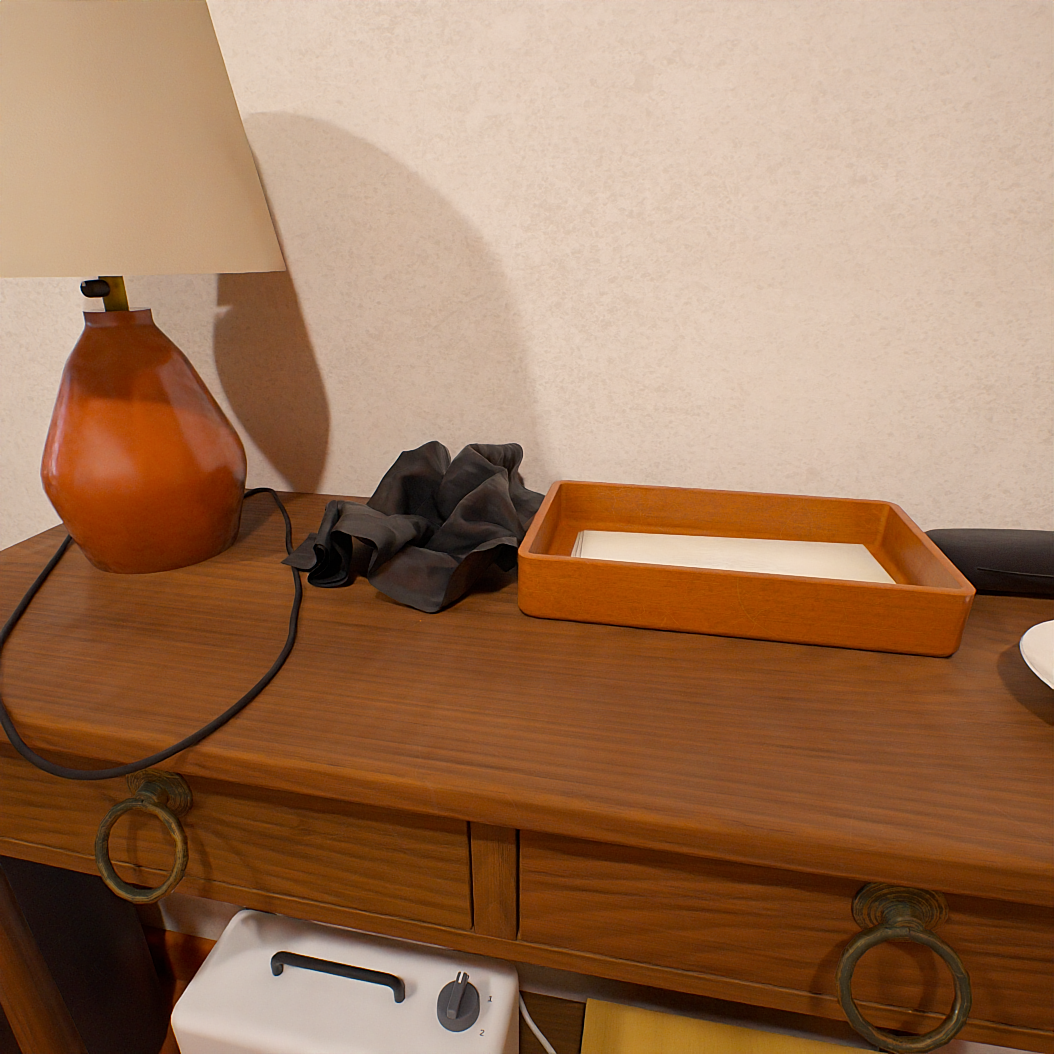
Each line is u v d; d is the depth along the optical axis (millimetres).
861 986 332
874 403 542
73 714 342
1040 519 549
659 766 310
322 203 568
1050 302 492
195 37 400
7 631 412
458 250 561
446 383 605
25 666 382
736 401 562
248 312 617
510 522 492
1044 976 308
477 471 524
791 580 391
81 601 455
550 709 350
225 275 608
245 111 553
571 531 557
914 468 554
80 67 351
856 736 330
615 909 345
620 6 477
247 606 450
